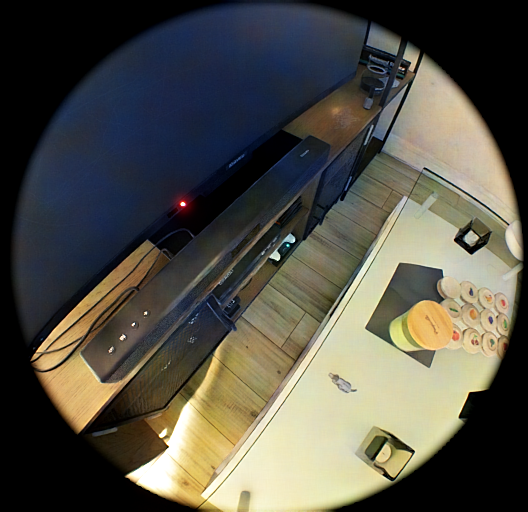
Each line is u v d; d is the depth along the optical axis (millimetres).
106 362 321
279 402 583
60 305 321
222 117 389
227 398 826
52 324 321
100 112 228
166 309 364
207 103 345
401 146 1406
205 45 276
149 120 285
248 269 679
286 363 888
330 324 681
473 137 1071
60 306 321
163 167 352
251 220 447
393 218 872
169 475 690
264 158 595
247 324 957
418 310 443
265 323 960
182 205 438
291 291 1027
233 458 518
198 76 302
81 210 277
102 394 347
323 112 734
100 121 234
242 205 464
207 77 314
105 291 434
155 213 394
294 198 554
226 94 364
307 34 418
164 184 373
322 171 618
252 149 520
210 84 326
